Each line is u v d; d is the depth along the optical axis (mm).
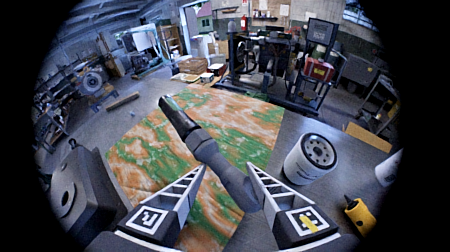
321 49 1808
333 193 155
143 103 451
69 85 2758
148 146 286
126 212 166
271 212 58
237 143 271
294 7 1715
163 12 3502
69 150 294
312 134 163
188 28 3975
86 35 2723
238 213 168
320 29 926
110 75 4636
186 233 149
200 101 405
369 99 1649
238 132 294
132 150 280
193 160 250
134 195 195
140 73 3213
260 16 2261
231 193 127
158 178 223
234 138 282
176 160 253
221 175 137
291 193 68
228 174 133
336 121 1315
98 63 3834
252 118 324
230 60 1480
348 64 1485
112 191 195
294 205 65
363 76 1368
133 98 499
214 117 341
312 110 1224
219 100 399
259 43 1299
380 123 842
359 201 103
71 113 2653
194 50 3406
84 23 2238
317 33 984
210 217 168
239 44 1441
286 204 67
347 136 238
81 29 2388
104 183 207
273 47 1177
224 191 199
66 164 170
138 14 4061
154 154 267
